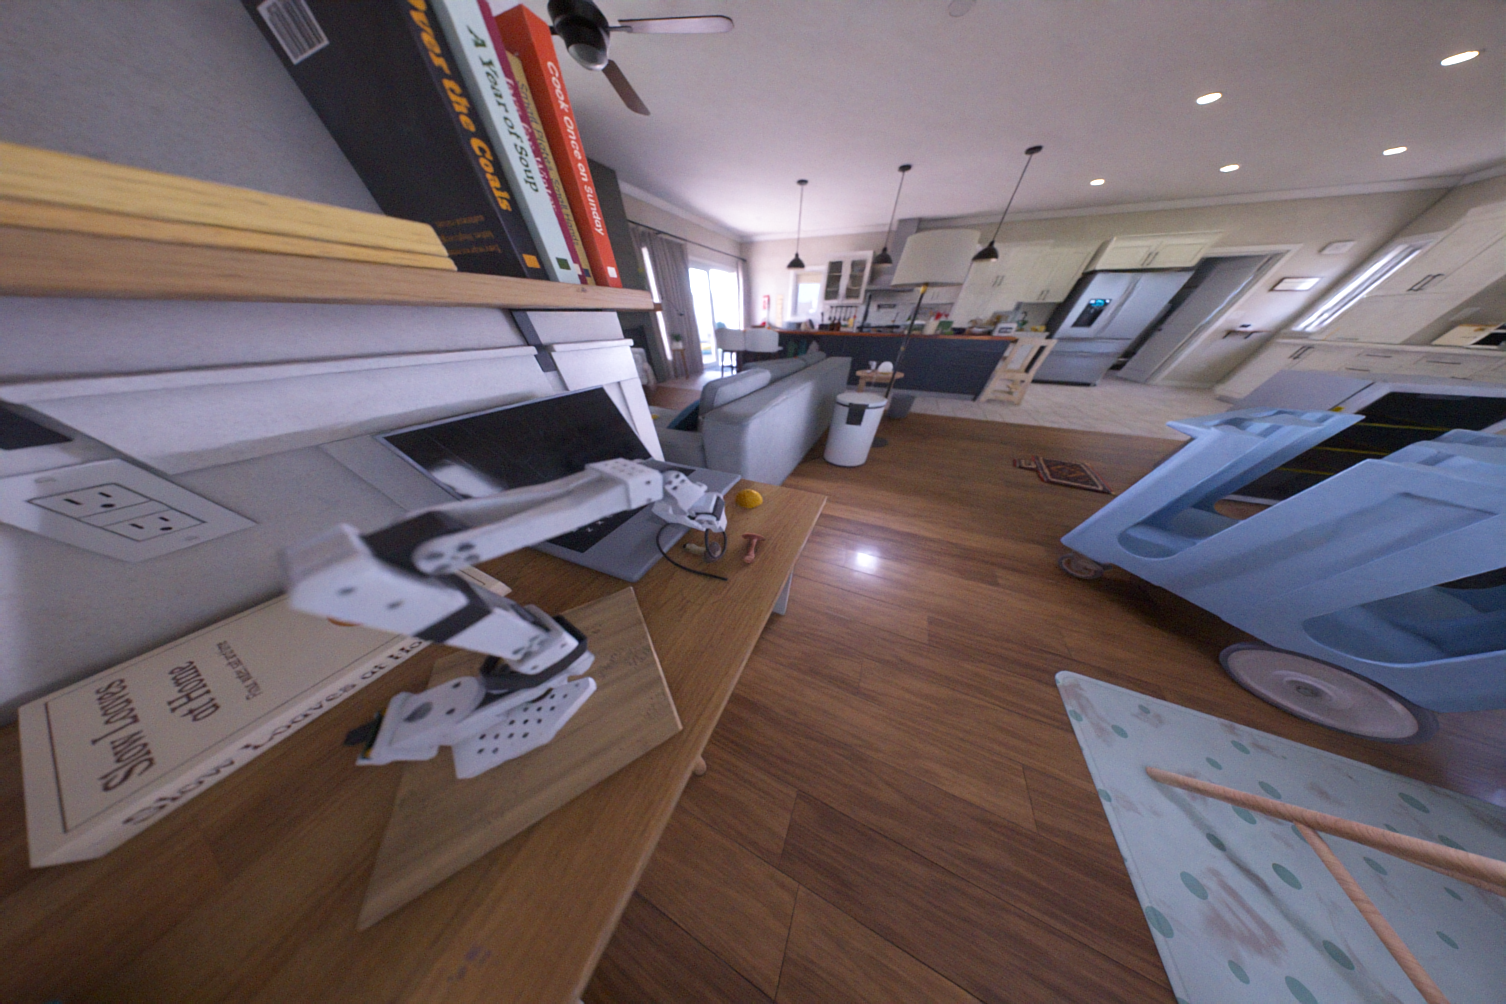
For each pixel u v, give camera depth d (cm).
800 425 162.8
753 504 52.1
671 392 394.6
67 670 25.7
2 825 19.5
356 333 33.6
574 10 115.8
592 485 20.7
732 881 53.6
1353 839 45.7
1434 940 49.1
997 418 305.0
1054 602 107.3
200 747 21.2
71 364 22.5
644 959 47.1
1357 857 56.6
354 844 18.9
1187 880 54.1
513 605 20.9
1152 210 363.5
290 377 29.6
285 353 30.1
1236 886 53.6
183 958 15.5
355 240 19.6
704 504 29.0
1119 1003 44.4
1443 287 254.1
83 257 13.4
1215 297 410.1
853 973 46.2
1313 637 71.8
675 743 23.5
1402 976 46.4
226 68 23.9
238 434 28.7
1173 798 63.4
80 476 23.6
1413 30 145.4
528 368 49.4
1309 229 335.0
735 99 196.4
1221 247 362.7
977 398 380.8
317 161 28.4
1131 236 348.7
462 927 16.4
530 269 30.6
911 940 48.7
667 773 22.0
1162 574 91.0
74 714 22.9
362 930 16.3
